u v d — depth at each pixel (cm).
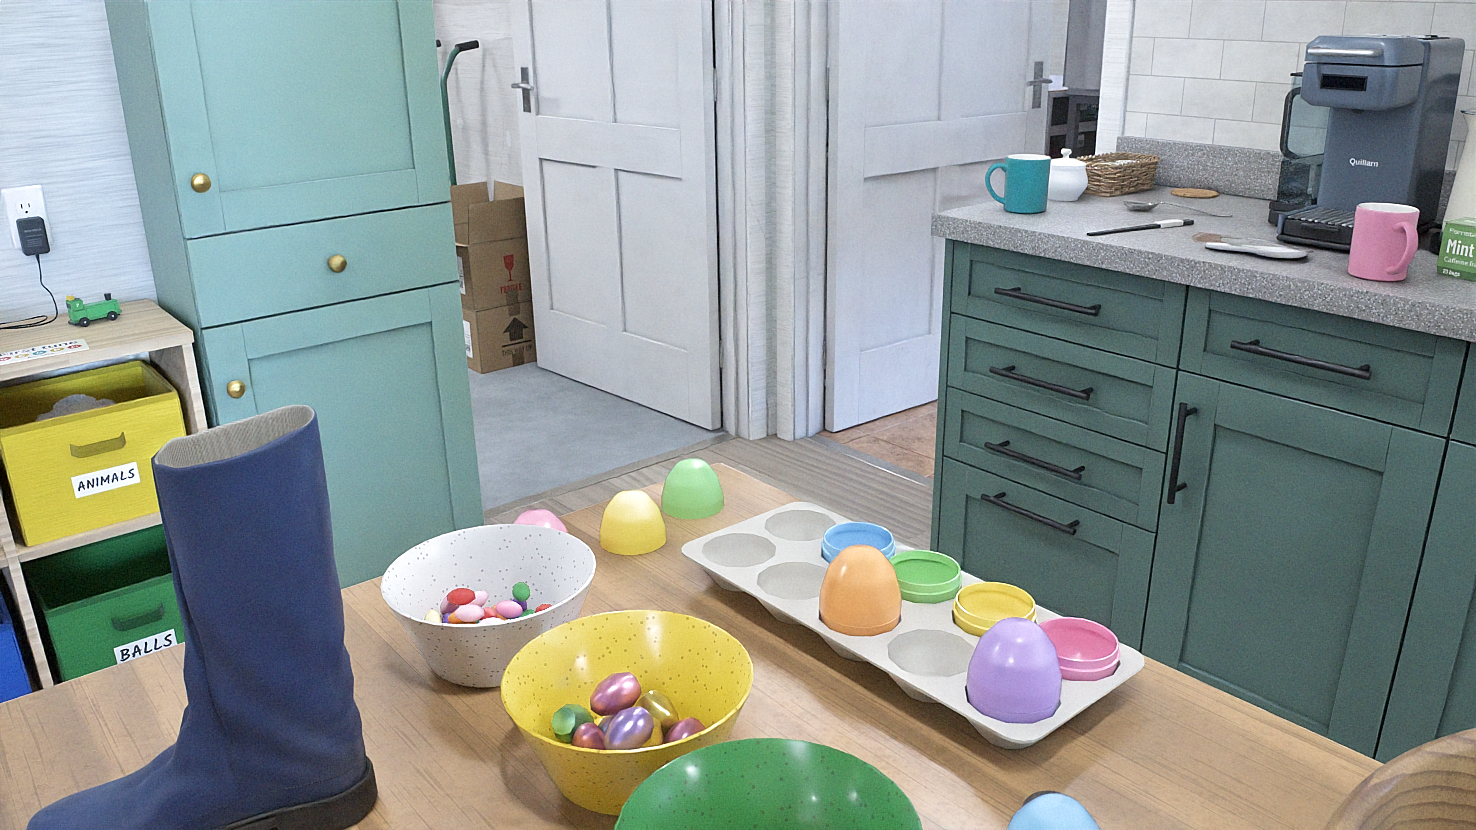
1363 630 159.1
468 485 243.8
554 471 322.3
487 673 54.9
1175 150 221.1
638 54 330.9
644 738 47.1
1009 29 348.5
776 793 43.9
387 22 206.7
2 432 182.8
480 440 346.0
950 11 328.6
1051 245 180.8
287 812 44.9
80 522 194.8
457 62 450.6
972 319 202.4
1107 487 189.3
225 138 193.6
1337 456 156.4
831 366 339.3
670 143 328.6
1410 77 157.7
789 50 301.9
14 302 206.4
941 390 212.4
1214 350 168.2
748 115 308.8
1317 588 164.1
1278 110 206.1
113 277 216.7
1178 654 184.9
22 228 200.7
